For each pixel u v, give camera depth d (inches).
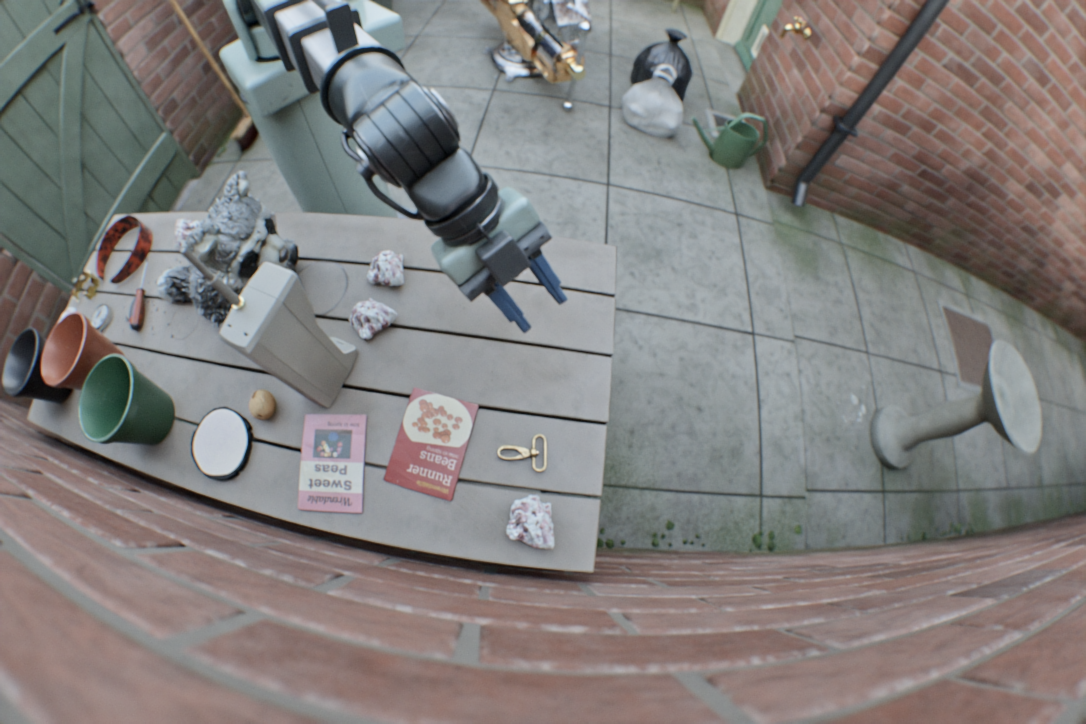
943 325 63.50
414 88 9.37
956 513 49.45
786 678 5.74
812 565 26.13
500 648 7.47
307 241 21.82
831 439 52.15
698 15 97.83
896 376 57.34
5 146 19.59
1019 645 3.94
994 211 52.55
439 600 10.81
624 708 5.01
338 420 18.37
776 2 68.62
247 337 11.67
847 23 39.40
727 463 49.70
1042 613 4.93
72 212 33.23
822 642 7.82
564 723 4.48
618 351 53.63
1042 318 73.46
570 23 53.93
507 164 63.71
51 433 19.05
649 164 66.97
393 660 5.89
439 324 20.70
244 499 16.64
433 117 9.63
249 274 15.31
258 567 9.36
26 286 28.25
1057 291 62.81
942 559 20.52
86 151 32.85
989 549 20.94
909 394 56.43
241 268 14.64
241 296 12.13
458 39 78.45
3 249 23.48
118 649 2.87
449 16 83.07
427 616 9.32
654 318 55.88
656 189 64.85
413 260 21.88
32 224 27.26
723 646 8.08
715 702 5.24
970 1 23.30
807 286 61.33
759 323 57.48
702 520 46.90
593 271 22.62
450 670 5.94
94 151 34.29
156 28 35.75
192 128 53.08
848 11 38.50
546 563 17.25
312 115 27.17
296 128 27.49
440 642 7.28
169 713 2.34
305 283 20.86
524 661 6.87
